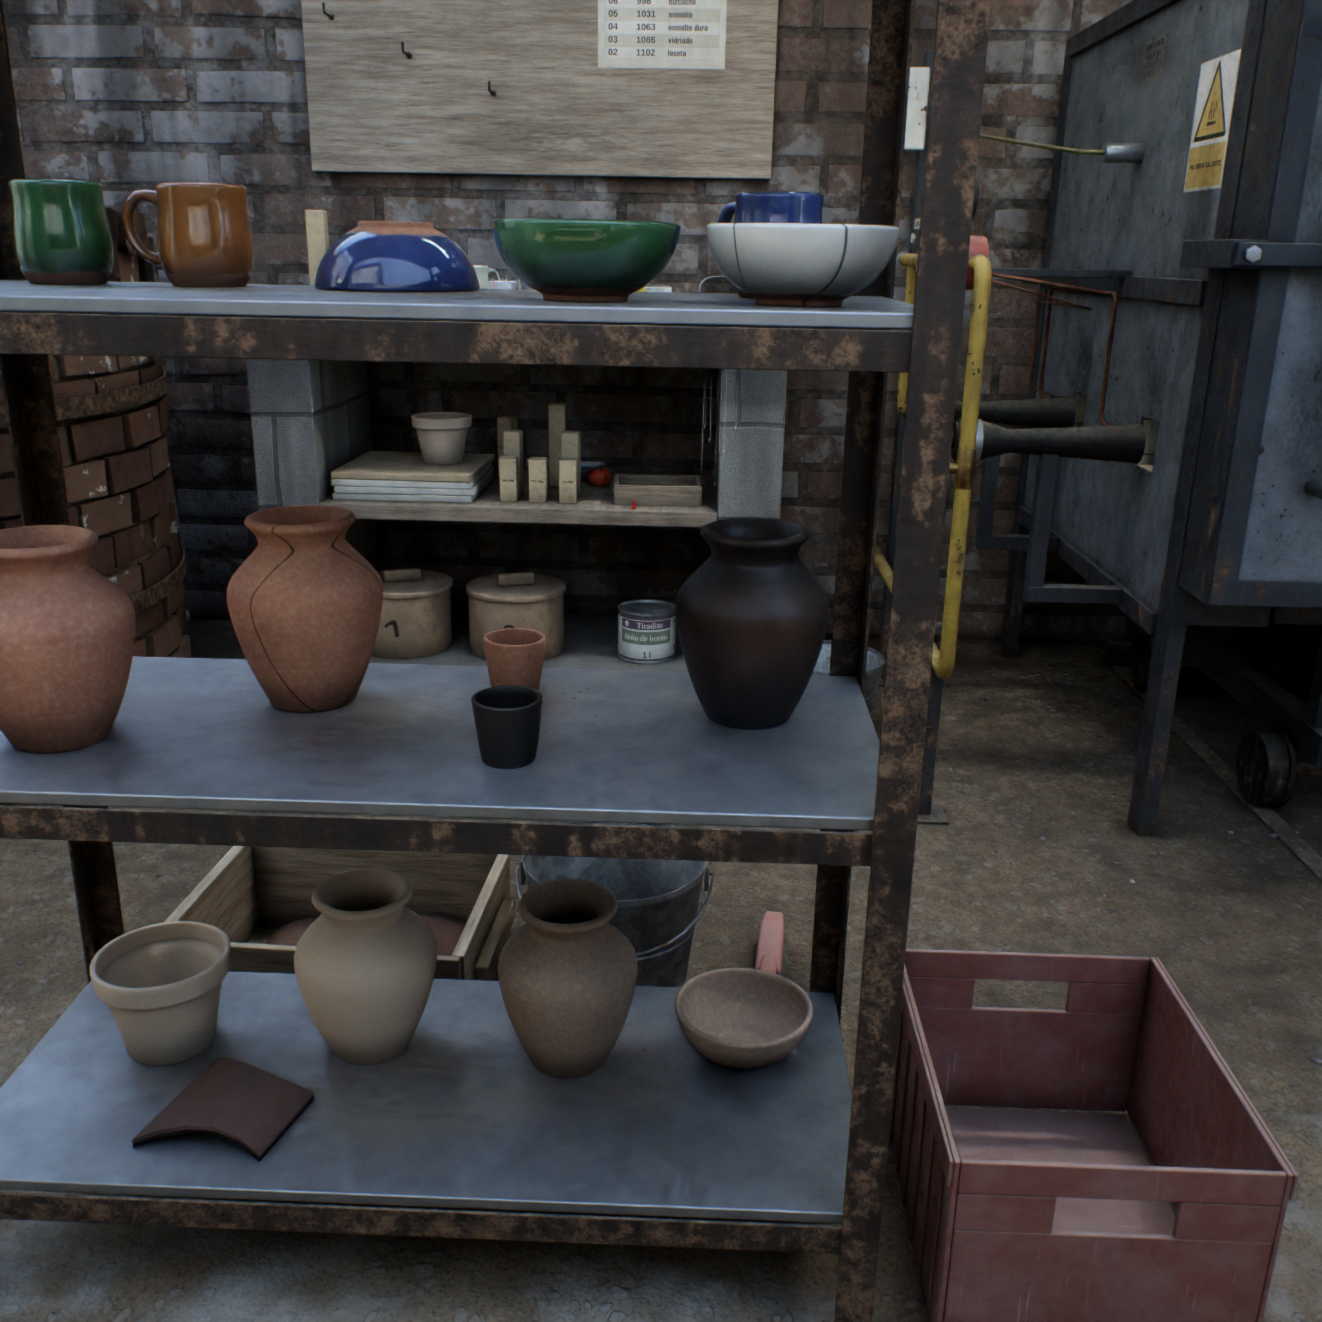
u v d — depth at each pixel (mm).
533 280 958
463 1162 1198
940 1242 1159
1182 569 2078
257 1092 1255
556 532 3321
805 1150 1223
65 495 1336
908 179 3015
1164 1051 1391
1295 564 1953
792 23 2919
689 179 3033
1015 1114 1496
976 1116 1492
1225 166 1945
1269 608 2105
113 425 2385
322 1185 1166
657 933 1544
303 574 1166
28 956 1803
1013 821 2293
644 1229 1151
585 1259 1280
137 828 1041
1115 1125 1481
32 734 1098
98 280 1153
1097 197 2590
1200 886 2067
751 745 1165
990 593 3327
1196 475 2030
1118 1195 1115
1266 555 1950
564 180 3044
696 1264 1276
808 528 3291
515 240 935
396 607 2932
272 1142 1213
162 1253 1278
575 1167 1195
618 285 955
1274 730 2360
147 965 1389
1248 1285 1141
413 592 2929
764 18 2897
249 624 1172
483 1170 1188
